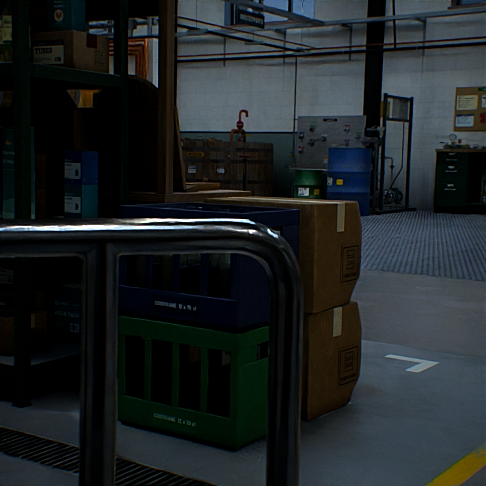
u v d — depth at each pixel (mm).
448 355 3453
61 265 3262
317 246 2511
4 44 2679
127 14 2876
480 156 12614
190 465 2167
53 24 2848
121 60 2867
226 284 2357
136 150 3157
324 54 13764
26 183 2575
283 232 2384
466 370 3218
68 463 2171
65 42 2771
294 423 822
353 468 2177
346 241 2665
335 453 2280
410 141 12648
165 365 2621
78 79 2717
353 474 2137
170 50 2911
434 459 2263
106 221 749
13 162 2692
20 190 2567
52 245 727
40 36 2828
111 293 750
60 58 2787
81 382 759
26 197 2578
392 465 2207
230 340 2246
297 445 828
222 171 13147
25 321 2610
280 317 811
